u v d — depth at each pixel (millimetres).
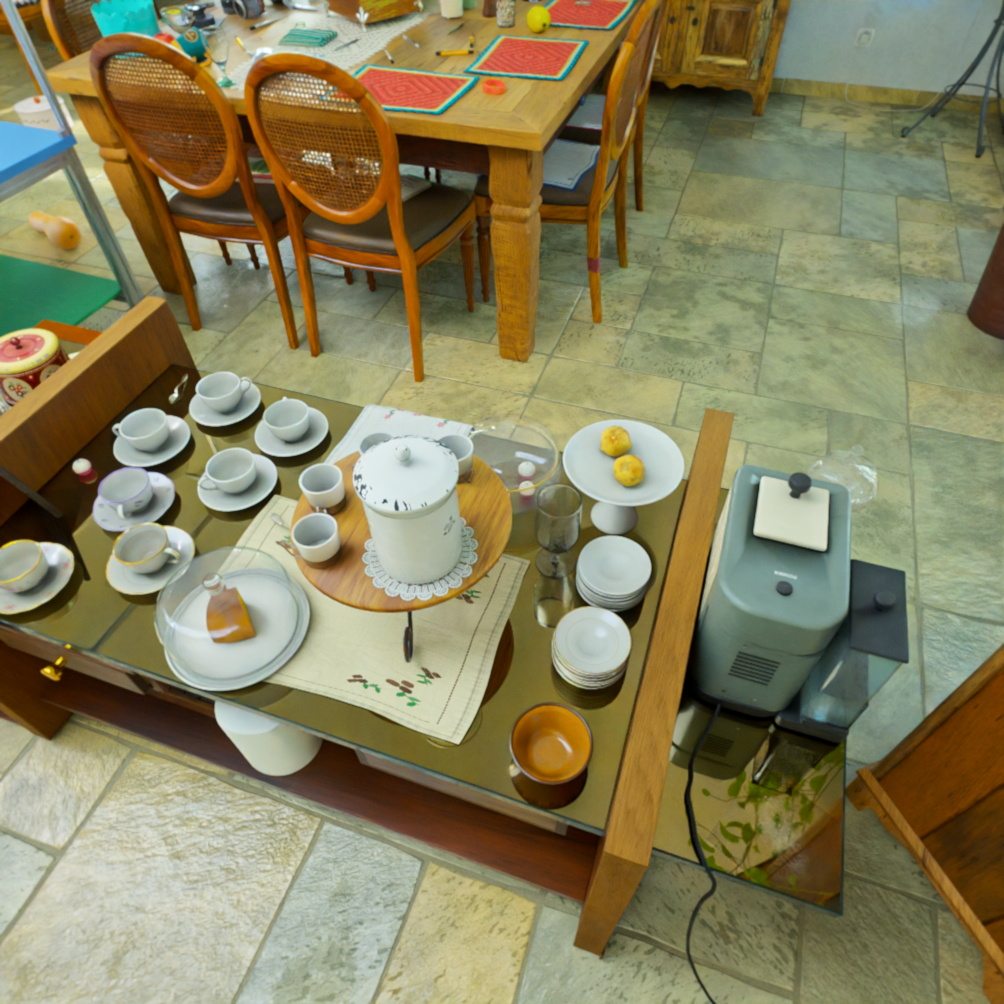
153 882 1347
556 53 2165
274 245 2234
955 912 1215
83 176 2055
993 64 3302
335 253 2148
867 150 3502
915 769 1216
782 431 2154
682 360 2398
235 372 2398
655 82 4195
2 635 1230
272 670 1068
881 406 2223
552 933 1279
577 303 2642
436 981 1234
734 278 2741
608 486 1138
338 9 2406
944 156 3444
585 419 2207
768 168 3385
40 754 1519
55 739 1541
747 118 3802
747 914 1294
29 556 1205
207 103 2017
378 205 1934
